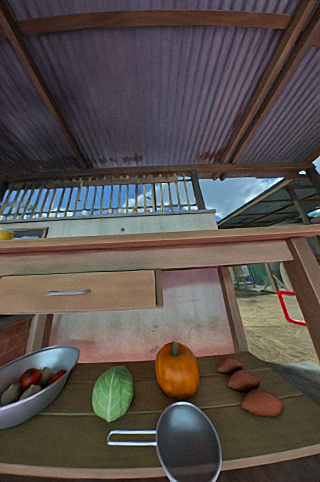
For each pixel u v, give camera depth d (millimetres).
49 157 1315
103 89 882
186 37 693
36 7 561
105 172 1337
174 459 256
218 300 844
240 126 1076
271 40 707
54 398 406
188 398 404
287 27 636
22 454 257
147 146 1292
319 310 307
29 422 331
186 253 374
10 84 803
